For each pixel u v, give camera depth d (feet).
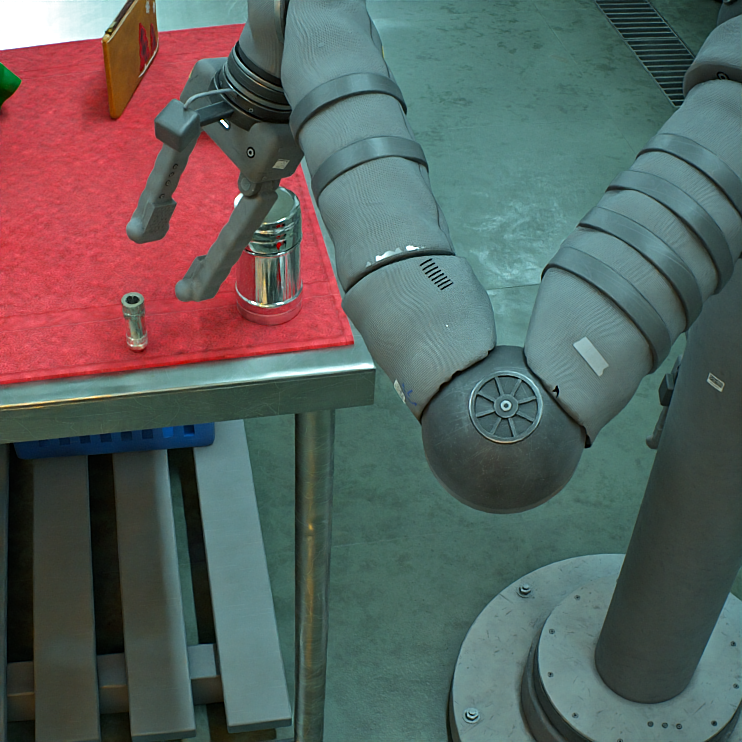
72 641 5.727
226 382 3.412
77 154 4.281
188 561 6.487
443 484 2.349
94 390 3.405
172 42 4.881
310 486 3.863
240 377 3.424
